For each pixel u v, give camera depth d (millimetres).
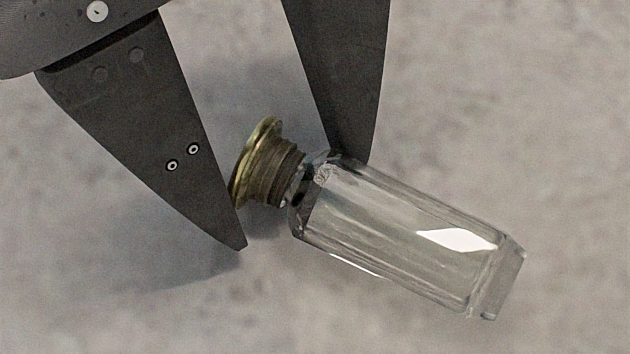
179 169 404
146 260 444
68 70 366
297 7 404
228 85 473
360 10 408
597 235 455
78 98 372
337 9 403
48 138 461
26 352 428
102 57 369
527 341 438
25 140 460
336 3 401
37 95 468
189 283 441
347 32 410
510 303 443
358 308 440
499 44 486
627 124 474
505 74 480
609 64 484
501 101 476
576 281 448
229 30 483
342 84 421
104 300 437
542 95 477
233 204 438
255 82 474
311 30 406
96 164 458
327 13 402
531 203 459
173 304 437
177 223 450
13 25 346
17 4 346
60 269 441
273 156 431
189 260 444
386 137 467
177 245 446
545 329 440
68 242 445
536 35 488
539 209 458
